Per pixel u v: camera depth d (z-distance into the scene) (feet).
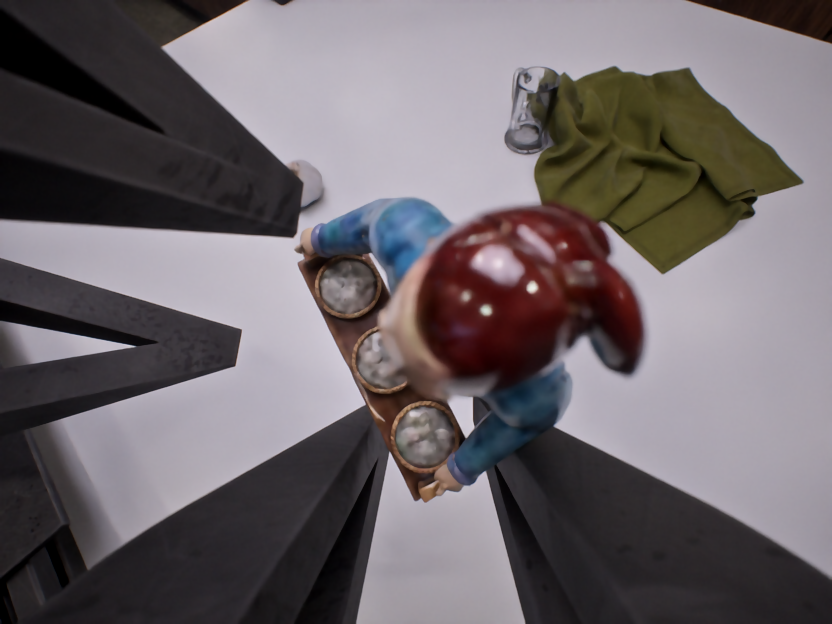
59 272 1.311
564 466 0.182
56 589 0.787
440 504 0.879
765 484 0.838
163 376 0.295
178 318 0.319
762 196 1.185
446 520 0.863
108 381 0.279
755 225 1.140
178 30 7.439
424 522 0.865
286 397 1.031
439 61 1.665
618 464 0.180
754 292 1.044
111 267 1.299
